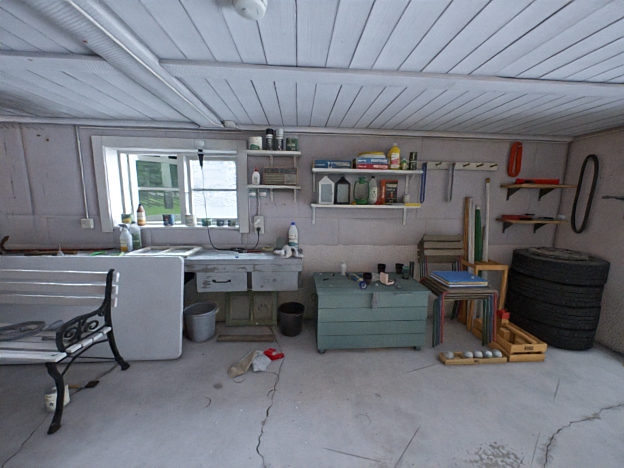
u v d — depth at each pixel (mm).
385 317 1986
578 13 825
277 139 2156
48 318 1850
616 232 2110
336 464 1184
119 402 1514
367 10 828
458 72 1227
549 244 2626
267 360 1893
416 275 2578
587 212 2290
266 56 1110
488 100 1577
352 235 2459
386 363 1906
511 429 1378
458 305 2459
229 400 1541
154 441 1279
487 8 810
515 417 1454
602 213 2208
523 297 2284
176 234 2336
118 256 1910
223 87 1445
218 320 2495
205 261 1993
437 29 917
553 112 1774
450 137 2382
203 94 1550
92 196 2234
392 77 1241
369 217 2443
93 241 2293
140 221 2323
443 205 2478
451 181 2404
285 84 1394
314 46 1033
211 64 1160
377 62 1148
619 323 2086
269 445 1268
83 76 1343
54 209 2227
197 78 1336
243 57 1123
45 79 1380
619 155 2093
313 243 2442
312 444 1277
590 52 1045
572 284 2055
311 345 2120
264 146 2275
